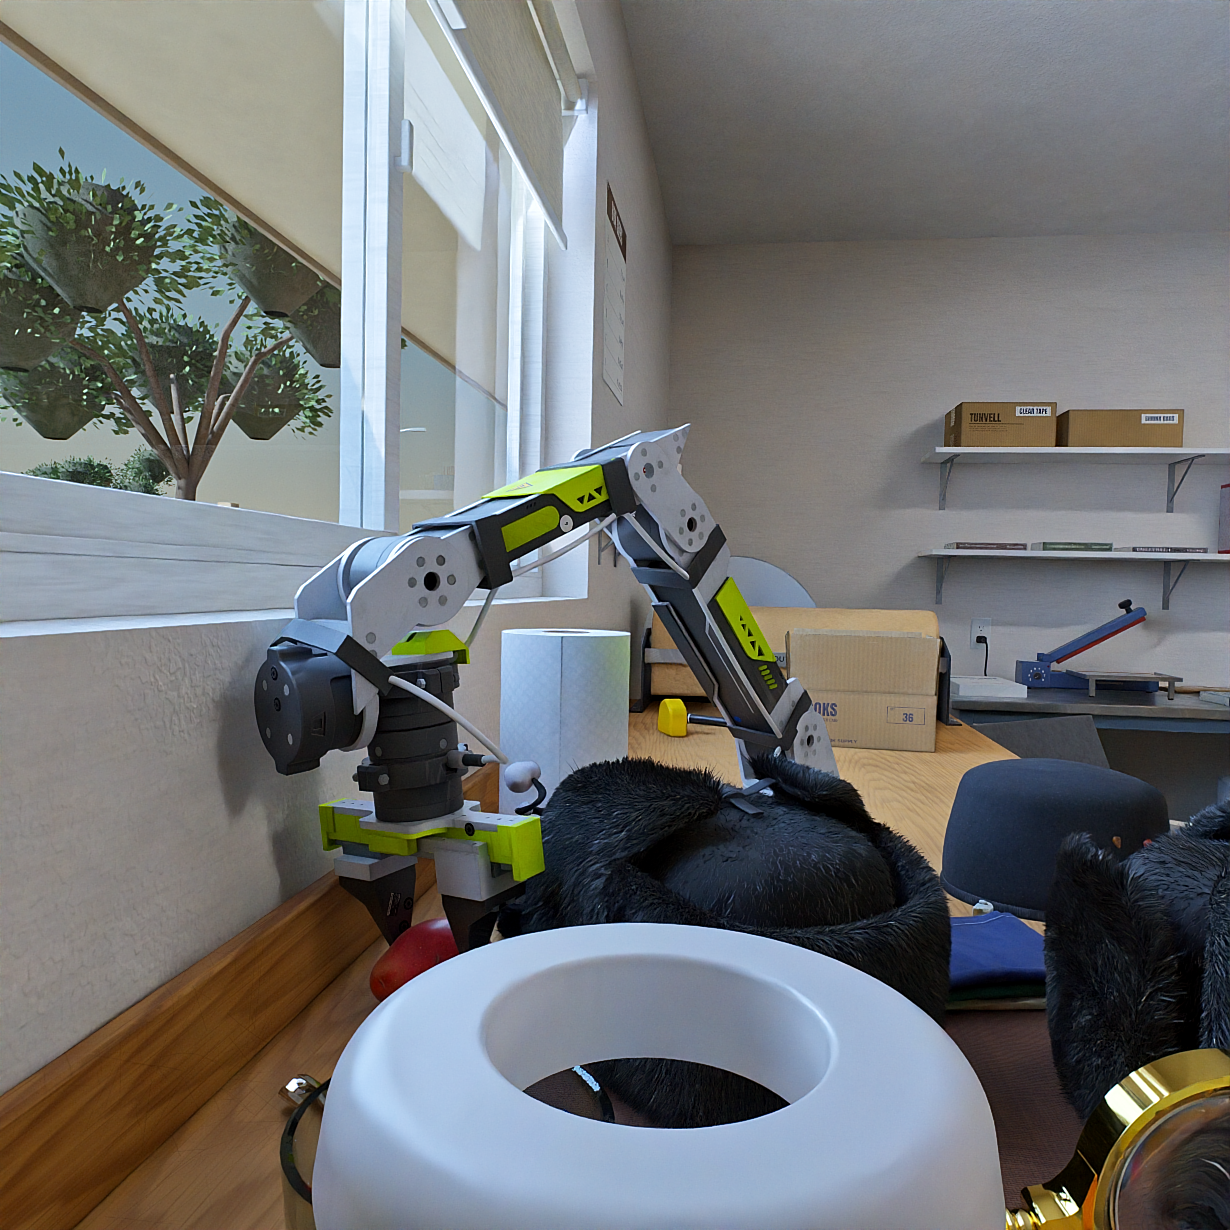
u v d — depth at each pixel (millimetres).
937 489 3303
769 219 3135
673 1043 154
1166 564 3207
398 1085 113
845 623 1963
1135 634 3232
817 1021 134
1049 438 3020
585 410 1759
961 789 850
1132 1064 430
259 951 527
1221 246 3150
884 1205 95
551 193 1616
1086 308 3215
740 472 3392
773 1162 99
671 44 2134
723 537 760
